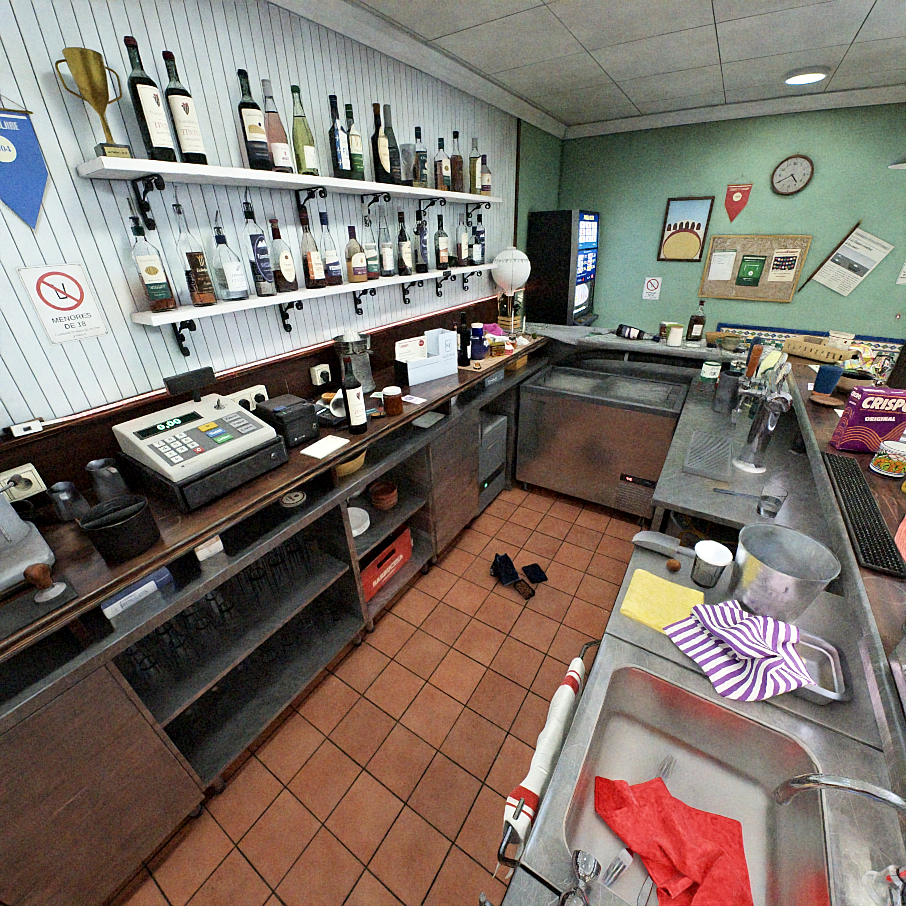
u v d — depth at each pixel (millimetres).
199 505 1133
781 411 1361
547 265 3470
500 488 2927
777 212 3030
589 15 1683
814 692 774
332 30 1570
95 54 944
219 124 1333
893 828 614
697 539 1917
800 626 959
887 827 617
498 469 2805
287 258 1572
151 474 1135
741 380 1572
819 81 2406
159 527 1074
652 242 3568
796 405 1730
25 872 867
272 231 1525
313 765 1464
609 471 2544
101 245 1157
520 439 2814
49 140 1008
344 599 1859
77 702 894
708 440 1778
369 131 1852
